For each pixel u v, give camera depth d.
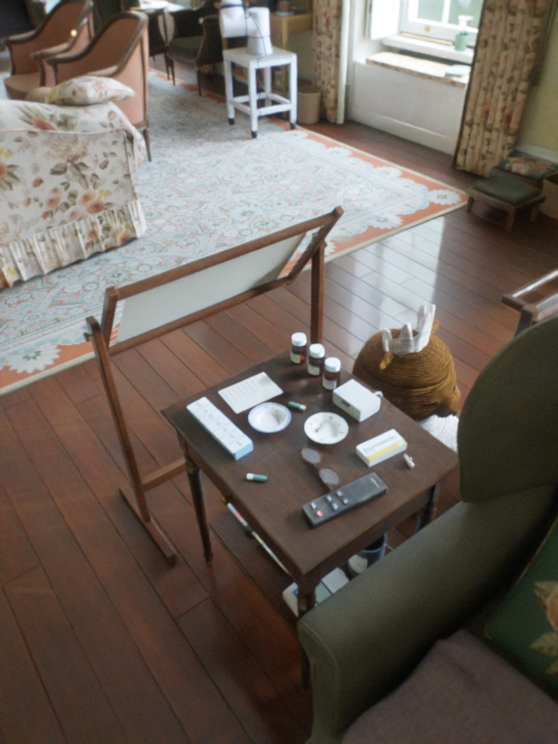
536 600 1.083
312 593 1.185
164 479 1.809
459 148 4.134
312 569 1.074
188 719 1.449
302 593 1.182
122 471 2.065
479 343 2.595
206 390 1.450
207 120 5.086
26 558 1.805
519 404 0.967
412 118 4.530
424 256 3.200
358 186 3.935
